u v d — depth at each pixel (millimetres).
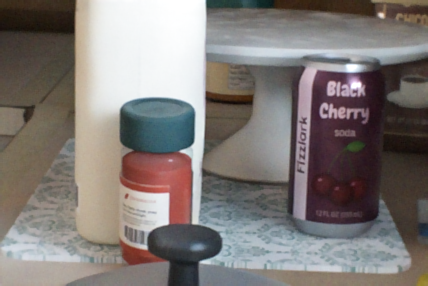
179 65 781
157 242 645
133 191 738
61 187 954
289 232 852
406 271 786
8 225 859
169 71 780
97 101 783
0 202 915
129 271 692
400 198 970
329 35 964
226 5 1324
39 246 801
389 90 1123
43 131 1172
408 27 1037
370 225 847
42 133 1163
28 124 1203
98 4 771
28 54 1675
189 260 642
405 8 1128
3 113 1295
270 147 1002
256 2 1325
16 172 1008
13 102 1316
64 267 771
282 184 982
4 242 807
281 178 981
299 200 840
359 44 916
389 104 1125
